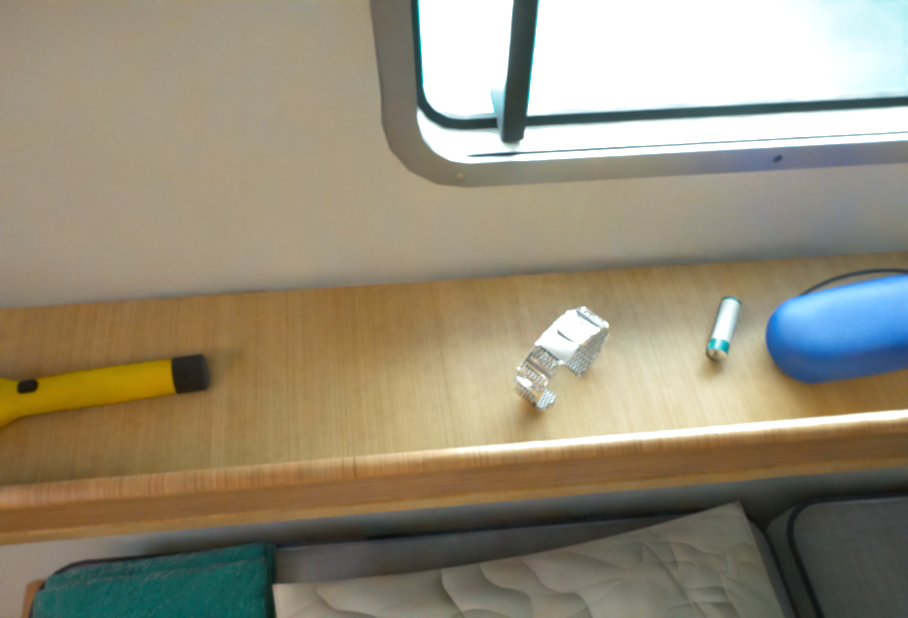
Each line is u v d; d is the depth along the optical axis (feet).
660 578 1.831
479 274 1.881
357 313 1.775
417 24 1.521
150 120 1.504
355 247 1.790
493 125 1.686
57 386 1.565
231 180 1.624
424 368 1.691
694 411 1.630
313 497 1.457
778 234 1.863
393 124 1.548
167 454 1.575
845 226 1.861
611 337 1.737
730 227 1.836
